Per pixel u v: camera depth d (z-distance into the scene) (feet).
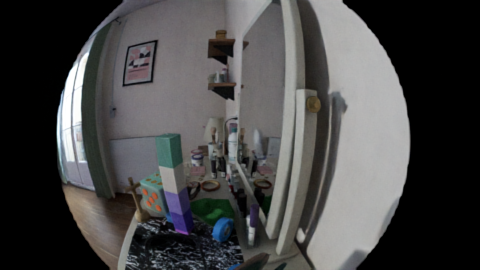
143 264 0.756
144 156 5.302
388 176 0.355
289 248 0.917
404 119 0.233
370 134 0.495
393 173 0.320
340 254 0.542
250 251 1.054
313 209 0.958
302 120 0.701
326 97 0.807
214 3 4.501
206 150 5.173
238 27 2.810
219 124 3.720
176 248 1.041
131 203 5.146
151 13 4.134
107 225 3.456
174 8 4.290
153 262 0.820
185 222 1.188
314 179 0.977
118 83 4.740
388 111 0.354
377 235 0.288
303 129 0.703
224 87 3.763
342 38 0.520
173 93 5.254
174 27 4.587
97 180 4.632
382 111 0.397
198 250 1.053
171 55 4.892
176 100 5.330
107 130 5.077
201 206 1.629
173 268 0.815
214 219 1.417
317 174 0.945
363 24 0.266
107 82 4.600
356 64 0.497
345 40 0.504
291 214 0.819
